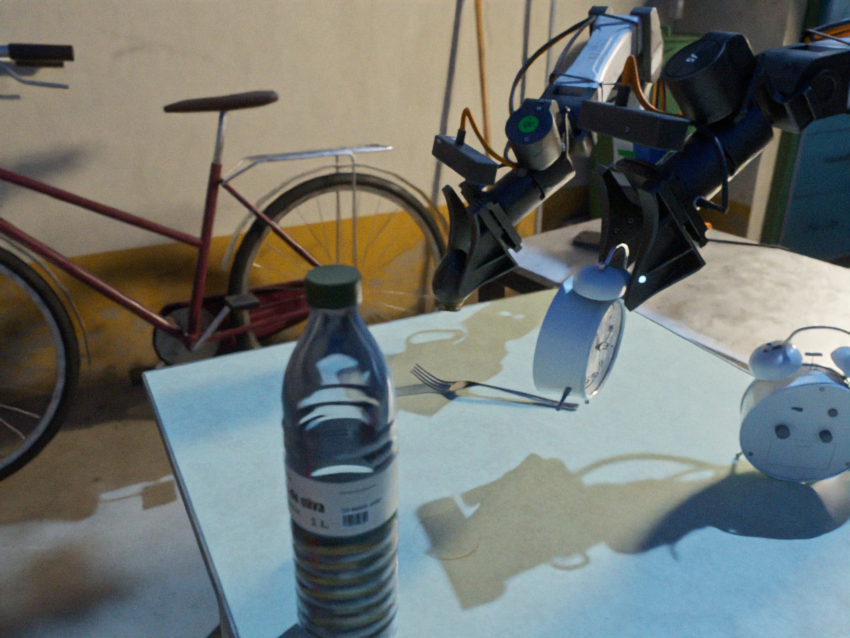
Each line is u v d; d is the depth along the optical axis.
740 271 1.304
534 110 0.882
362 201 2.580
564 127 0.909
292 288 2.110
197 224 2.356
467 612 0.585
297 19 2.260
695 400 0.873
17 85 2.002
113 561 1.683
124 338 2.386
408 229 2.700
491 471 0.749
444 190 0.960
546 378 0.697
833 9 3.235
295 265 2.555
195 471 0.746
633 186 0.711
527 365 0.948
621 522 0.681
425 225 2.247
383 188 2.153
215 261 2.425
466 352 0.979
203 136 2.265
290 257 2.536
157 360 2.462
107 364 2.393
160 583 1.624
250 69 2.253
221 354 2.124
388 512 0.495
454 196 0.959
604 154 2.684
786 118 0.692
